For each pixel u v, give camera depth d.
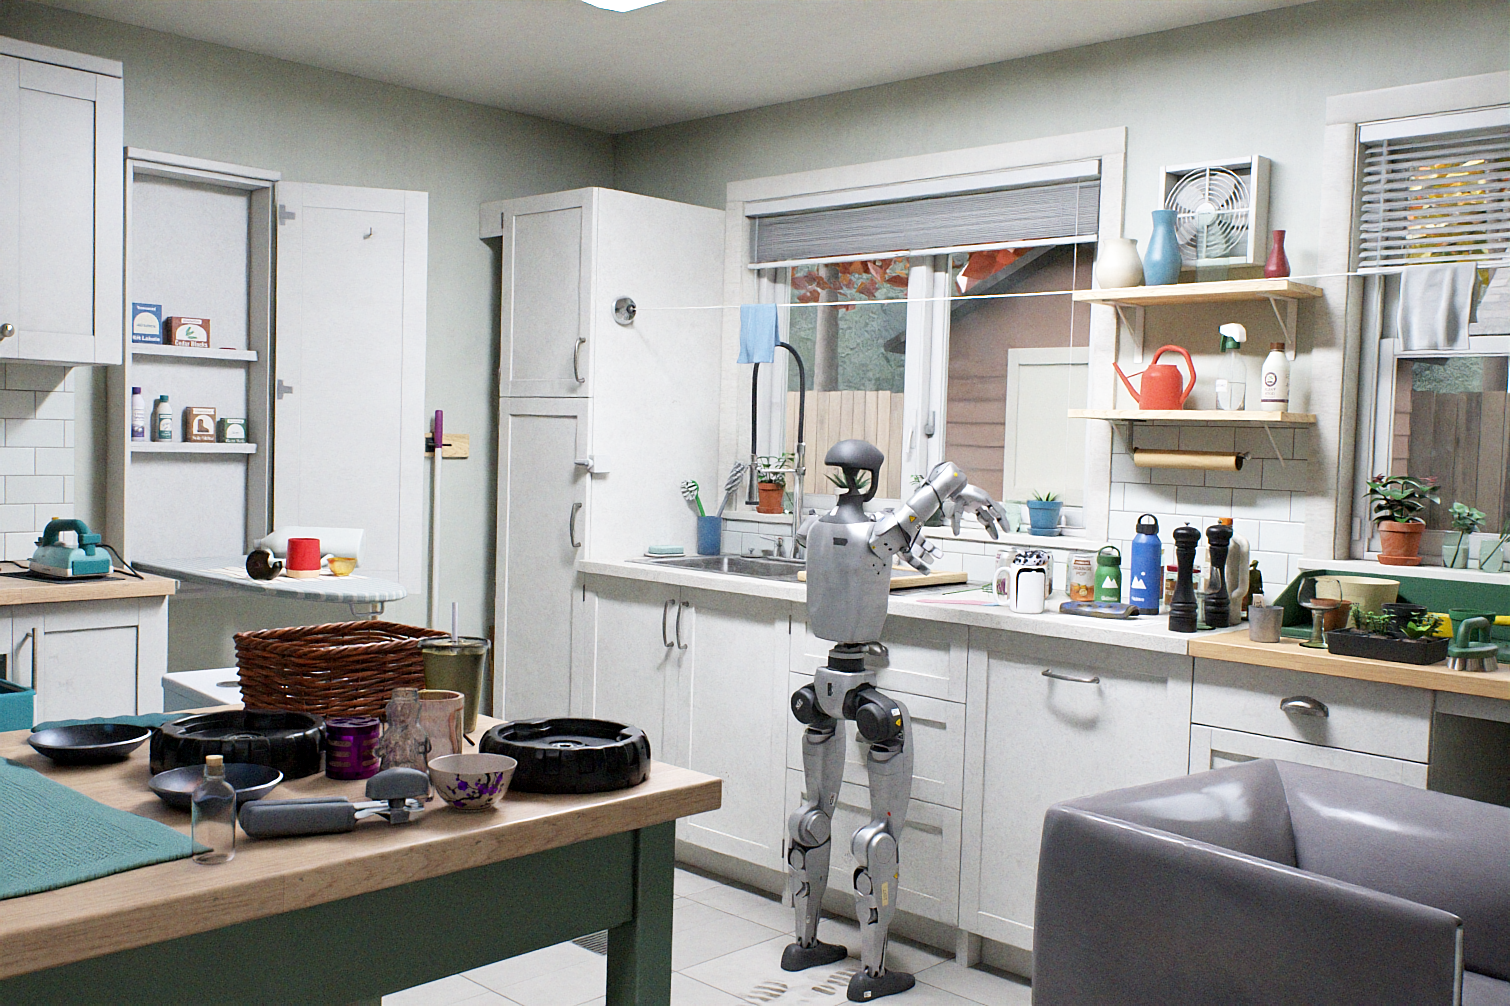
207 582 3.787
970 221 4.307
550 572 4.757
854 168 4.578
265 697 2.023
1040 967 2.406
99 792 1.634
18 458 3.949
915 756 3.715
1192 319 3.807
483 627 5.102
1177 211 3.679
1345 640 2.951
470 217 4.967
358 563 4.085
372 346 4.381
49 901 1.266
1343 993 1.994
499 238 5.059
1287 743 3.025
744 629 4.137
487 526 5.090
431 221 4.856
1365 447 3.576
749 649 4.125
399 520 4.429
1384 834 2.526
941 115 4.362
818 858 3.583
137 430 4.124
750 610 4.109
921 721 3.700
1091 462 4.006
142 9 3.956
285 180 4.471
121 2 3.897
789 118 4.793
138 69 4.131
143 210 4.150
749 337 4.244
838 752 3.593
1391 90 3.430
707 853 4.363
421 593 4.909
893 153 4.492
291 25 4.064
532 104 4.953
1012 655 3.504
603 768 1.693
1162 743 3.232
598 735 1.851
